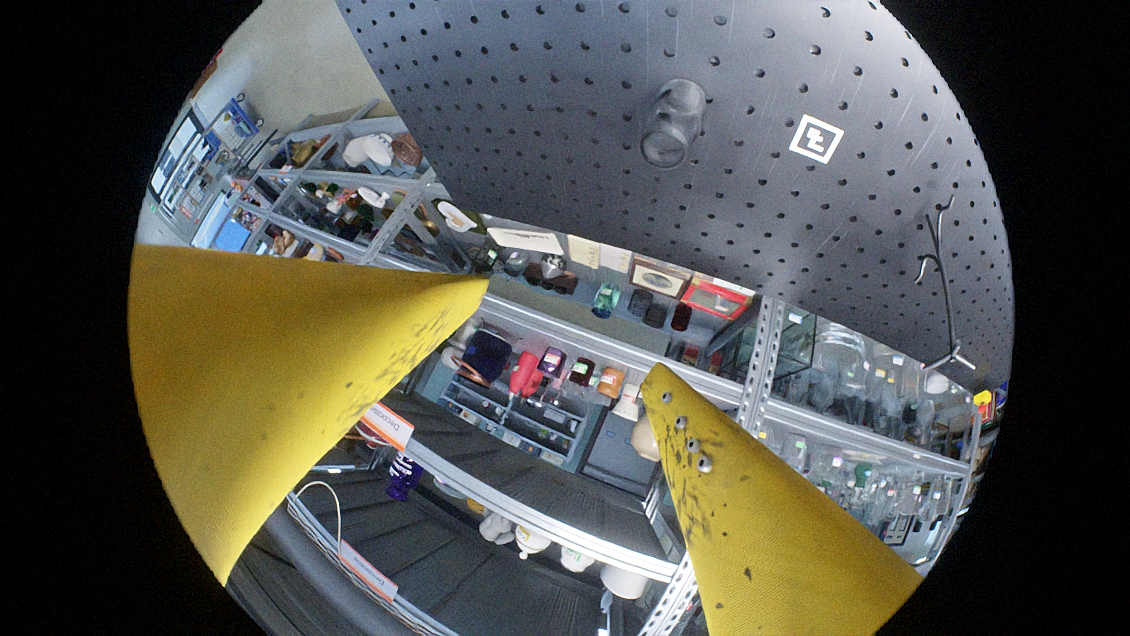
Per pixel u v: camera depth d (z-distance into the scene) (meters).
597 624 0.693
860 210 0.284
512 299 4.589
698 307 0.900
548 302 4.000
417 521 0.927
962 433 1.598
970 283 0.200
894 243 0.282
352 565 0.500
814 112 0.220
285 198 1.224
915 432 1.844
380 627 1.040
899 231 0.262
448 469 0.599
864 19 0.083
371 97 1.485
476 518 4.666
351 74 1.292
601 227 0.606
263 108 1.771
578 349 0.713
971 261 0.177
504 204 0.668
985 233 0.121
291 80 1.355
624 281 1.005
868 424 3.022
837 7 0.096
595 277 1.069
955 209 0.160
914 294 0.319
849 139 0.218
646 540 0.700
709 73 0.246
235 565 0.818
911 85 0.103
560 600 0.793
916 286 0.304
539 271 1.138
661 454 0.059
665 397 0.066
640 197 0.480
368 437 0.676
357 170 1.870
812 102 0.211
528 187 0.576
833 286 0.432
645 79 0.286
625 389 0.857
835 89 0.181
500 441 1.165
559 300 3.748
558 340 0.703
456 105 0.430
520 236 0.996
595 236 0.645
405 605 0.463
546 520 0.536
